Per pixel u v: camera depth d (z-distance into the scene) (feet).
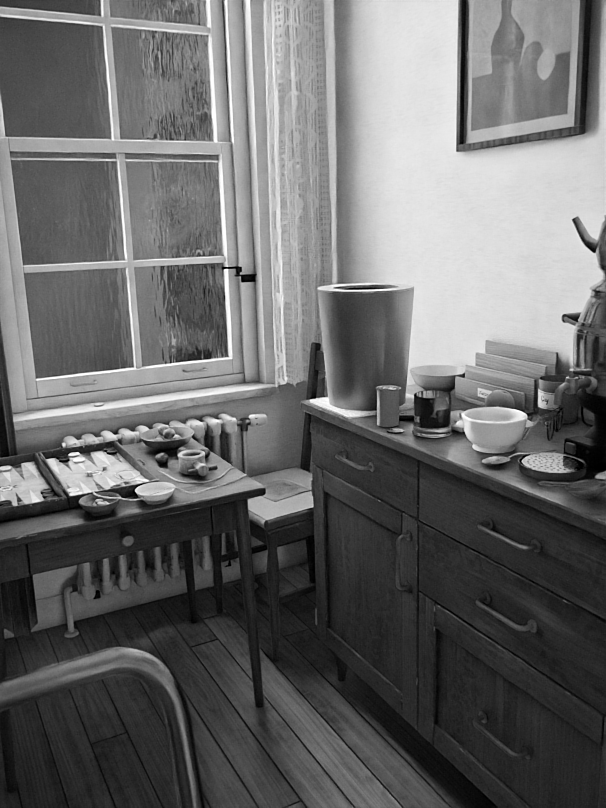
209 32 8.677
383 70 7.773
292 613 8.848
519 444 5.380
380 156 8.024
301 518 7.725
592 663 4.259
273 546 7.576
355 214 8.606
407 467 5.632
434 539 5.451
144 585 8.652
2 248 7.889
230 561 9.274
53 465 7.329
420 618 5.753
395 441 5.608
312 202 8.846
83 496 6.281
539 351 6.291
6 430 7.633
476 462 5.010
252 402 9.364
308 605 9.023
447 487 5.231
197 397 8.836
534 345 6.422
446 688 5.613
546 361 6.236
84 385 8.509
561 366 6.187
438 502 5.347
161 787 6.156
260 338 9.366
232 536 9.218
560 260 6.046
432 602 5.582
